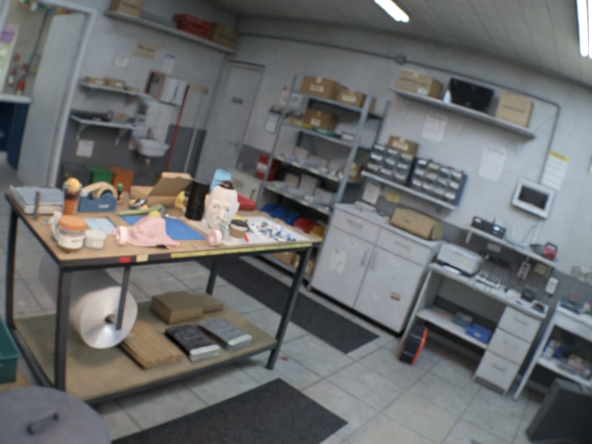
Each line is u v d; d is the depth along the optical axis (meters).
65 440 1.001
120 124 4.525
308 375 2.890
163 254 1.723
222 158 5.686
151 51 4.682
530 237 3.547
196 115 5.608
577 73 3.010
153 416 2.018
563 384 2.561
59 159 4.285
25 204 1.581
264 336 2.762
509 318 3.214
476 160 3.821
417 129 4.143
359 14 3.970
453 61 3.893
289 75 4.990
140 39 4.498
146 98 4.903
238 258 4.713
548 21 2.319
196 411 2.177
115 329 1.811
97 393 1.712
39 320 2.036
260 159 4.836
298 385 2.736
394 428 2.519
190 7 4.821
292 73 4.965
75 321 1.668
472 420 2.789
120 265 1.610
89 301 1.650
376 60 4.361
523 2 2.226
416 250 3.726
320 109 4.763
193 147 5.779
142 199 2.222
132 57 4.520
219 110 5.717
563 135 3.331
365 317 4.087
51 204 1.667
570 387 2.533
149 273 3.652
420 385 3.143
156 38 4.657
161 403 2.141
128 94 4.679
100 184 1.921
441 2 2.857
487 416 2.880
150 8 4.410
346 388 2.855
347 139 4.584
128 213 1.982
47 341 1.903
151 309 2.596
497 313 3.699
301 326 3.591
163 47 4.782
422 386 3.134
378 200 4.402
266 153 5.194
